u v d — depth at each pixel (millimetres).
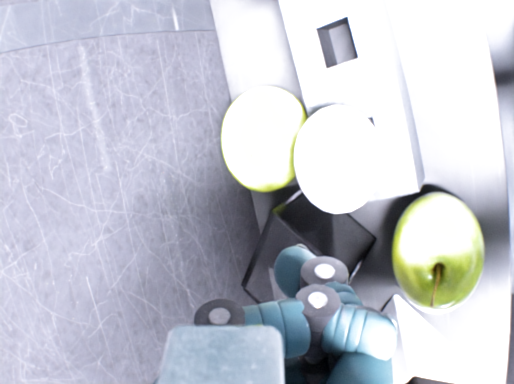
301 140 236
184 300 316
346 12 267
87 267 243
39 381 198
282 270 168
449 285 243
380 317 118
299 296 129
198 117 352
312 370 130
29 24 210
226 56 382
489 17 912
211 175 360
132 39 292
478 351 302
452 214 243
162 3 320
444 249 240
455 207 247
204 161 354
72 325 227
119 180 274
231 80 386
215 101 374
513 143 964
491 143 261
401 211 320
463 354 312
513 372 744
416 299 260
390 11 282
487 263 283
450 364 298
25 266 203
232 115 314
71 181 239
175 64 332
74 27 243
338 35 303
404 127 265
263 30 352
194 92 350
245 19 359
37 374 198
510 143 970
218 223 362
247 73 374
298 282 159
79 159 245
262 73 365
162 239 304
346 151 218
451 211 245
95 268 249
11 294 192
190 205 334
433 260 245
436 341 313
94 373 235
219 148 373
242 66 375
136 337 271
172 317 303
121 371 254
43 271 214
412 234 254
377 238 340
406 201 316
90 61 256
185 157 334
